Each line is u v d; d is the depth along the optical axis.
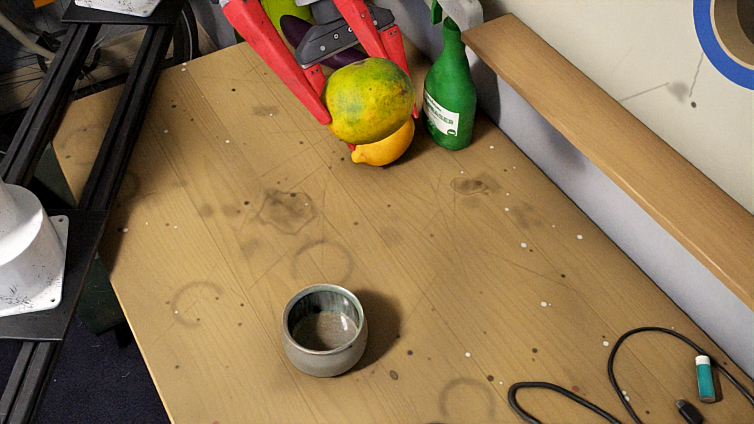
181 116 1.050
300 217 0.929
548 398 0.770
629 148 0.705
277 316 0.837
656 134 0.719
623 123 0.727
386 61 0.613
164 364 0.800
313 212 0.934
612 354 0.798
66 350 1.807
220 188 0.962
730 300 0.767
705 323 0.816
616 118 0.732
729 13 0.554
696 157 0.685
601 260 0.882
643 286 0.858
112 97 1.077
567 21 0.768
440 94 0.944
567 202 0.941
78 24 1.142
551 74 0.776
